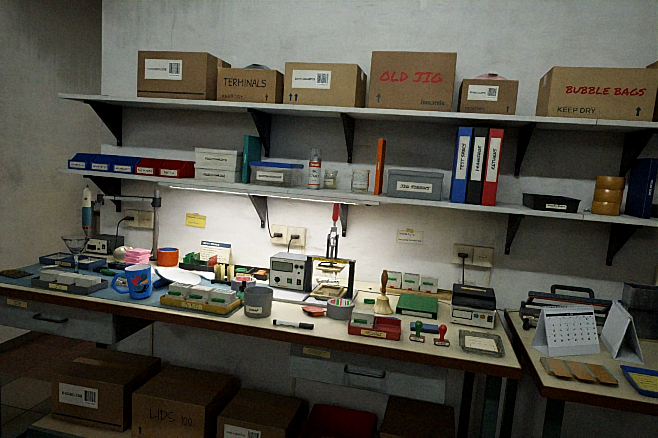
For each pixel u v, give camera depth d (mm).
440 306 1856
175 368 2234
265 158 2212
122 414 2018
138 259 2103
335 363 1476
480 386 2101
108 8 2310
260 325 1507
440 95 1752
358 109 1811
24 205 3184
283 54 2138
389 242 2122
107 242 2286
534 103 1924
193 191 2314
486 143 1739
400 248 2114
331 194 1872
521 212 1718
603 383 1355
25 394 2640
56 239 3488
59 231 3509
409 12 1995
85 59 3593
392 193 1847
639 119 1611
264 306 1569
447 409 1961
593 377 1360
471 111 1751
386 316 1687
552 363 1434
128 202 2404
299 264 1874
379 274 2149
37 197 3283
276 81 1906
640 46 1818
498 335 1575
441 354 1380
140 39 2289
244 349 2346
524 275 2007
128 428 2063
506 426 2025
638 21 1810
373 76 1799
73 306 1643
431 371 1409
